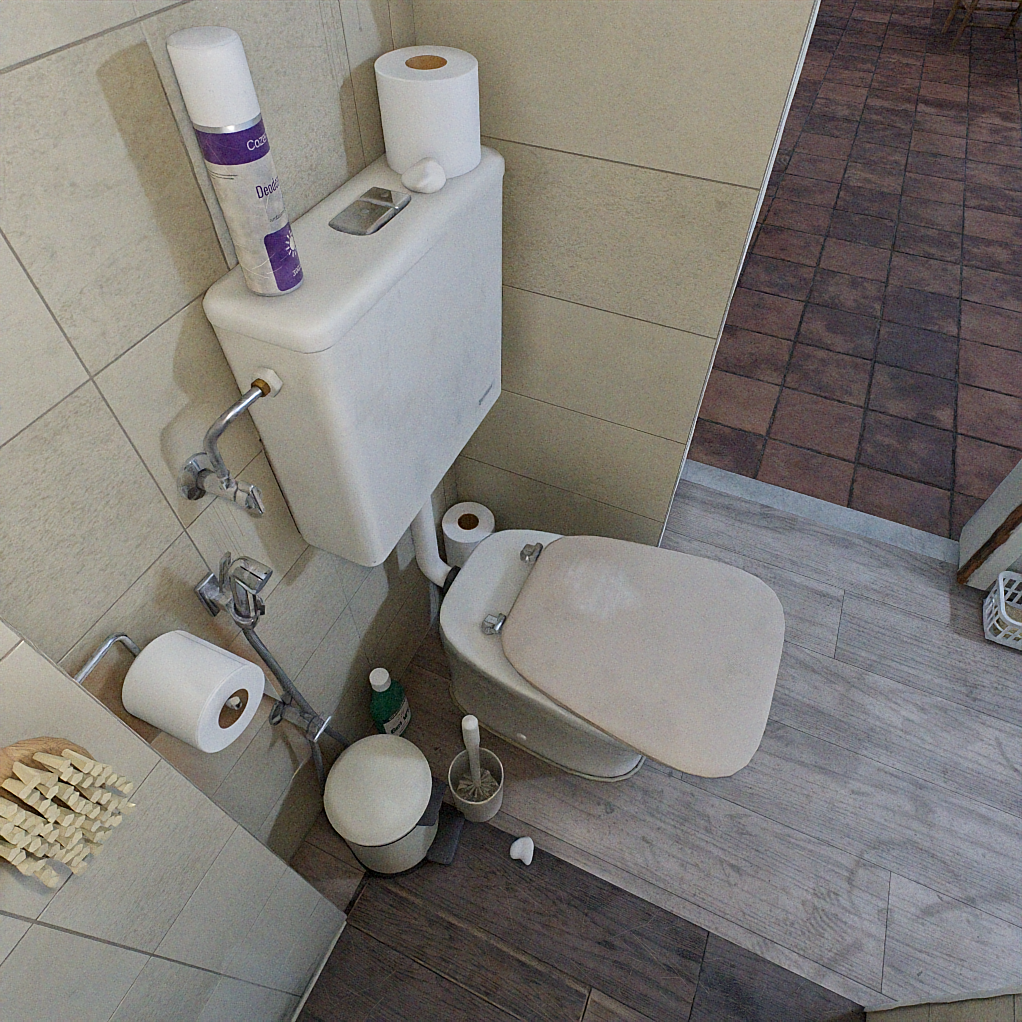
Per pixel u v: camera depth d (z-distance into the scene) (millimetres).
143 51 491
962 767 1346
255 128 500
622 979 1121
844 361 2166
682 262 844
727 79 684
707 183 764
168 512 663
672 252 840
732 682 999
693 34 668
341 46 675
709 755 932
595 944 1153
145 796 541
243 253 565
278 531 850
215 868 685
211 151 500
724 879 1217
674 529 1727
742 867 1230
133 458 602
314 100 665
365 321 632
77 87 457
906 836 1264
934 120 3398
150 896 593
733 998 1105
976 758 1357
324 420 652
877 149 3180
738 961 1138
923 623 1554
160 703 636
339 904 1190
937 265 2533
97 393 547
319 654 1067
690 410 1005
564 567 1129
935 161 3099
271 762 1034
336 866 1229
